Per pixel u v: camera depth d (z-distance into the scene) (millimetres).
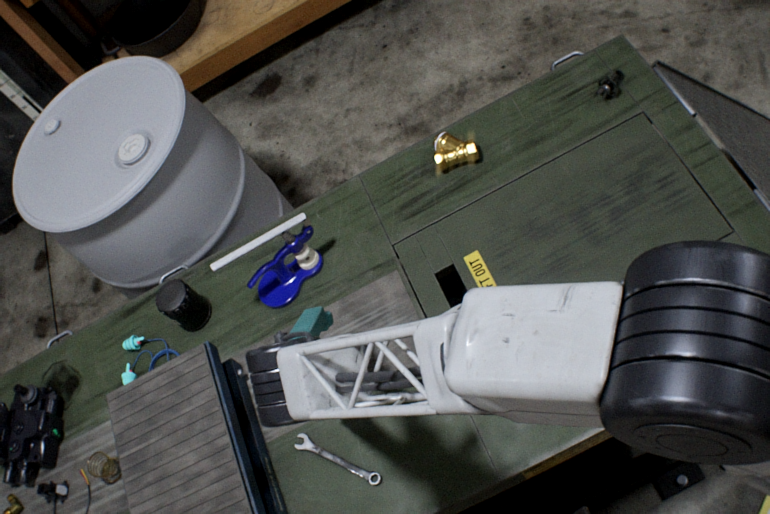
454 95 2393
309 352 802
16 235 2842
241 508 1254
